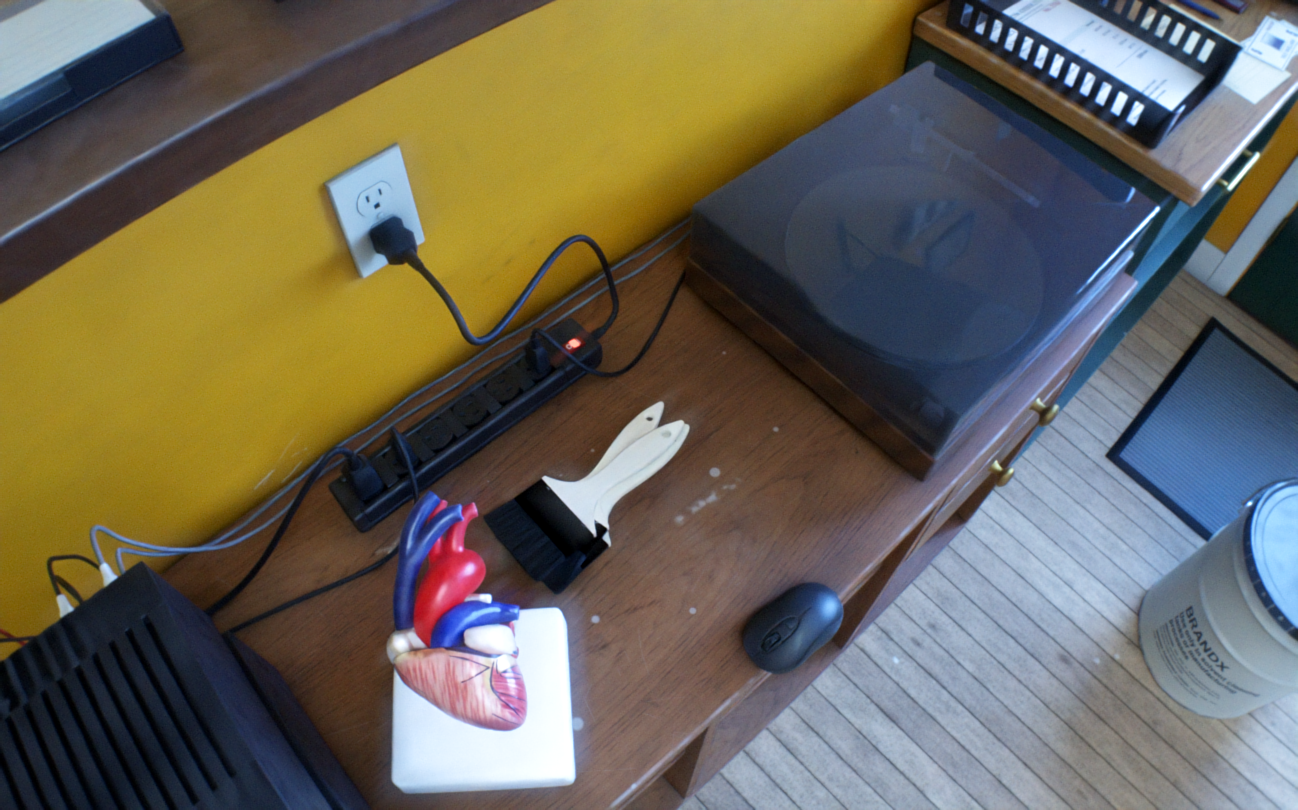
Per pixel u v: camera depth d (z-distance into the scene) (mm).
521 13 308
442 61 657
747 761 1448
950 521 1580
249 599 783
